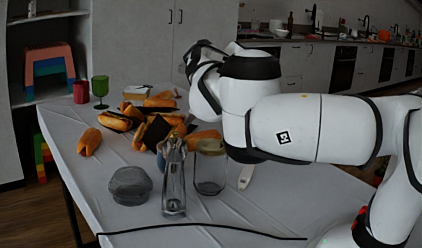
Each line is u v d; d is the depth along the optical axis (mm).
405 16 6532
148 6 2030
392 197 449
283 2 3708
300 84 3410
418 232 695
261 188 908
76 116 1293
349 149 436
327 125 439
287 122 458
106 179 893
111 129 1192
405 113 445
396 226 454
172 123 1198
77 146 980
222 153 805
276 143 474
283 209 820
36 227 1636
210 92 622
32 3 1592
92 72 1972
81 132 1160
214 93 619
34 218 1706
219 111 603
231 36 2558
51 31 2270
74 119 1262
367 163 455
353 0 4677
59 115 1291
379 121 427
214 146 825
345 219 781
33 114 2366
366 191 906
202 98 626
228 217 781
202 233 719
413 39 5793
